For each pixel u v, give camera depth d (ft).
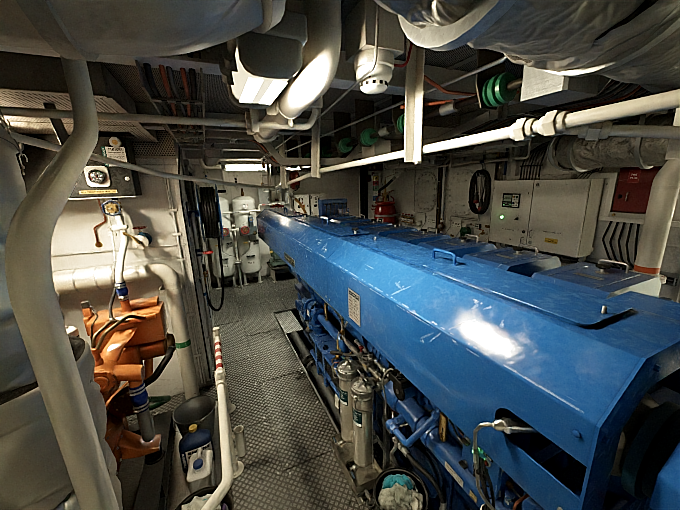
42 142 3.340
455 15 1.247
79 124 2.094
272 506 5.654
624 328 1.829
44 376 1.311
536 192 9.647
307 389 8.829
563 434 1.621
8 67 3.159
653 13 1.342
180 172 8.201
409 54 2.821
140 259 7.632
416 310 2.753
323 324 7.972
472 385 2.191
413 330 2.789
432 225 15.784
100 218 7.105
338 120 6.303
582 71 1.777
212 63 2.745
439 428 3.883
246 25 1.323
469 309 2.394
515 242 10.541
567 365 1.712
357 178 21.300
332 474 6.241
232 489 5.991
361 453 5.701
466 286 2.615
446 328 2.409
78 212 6.909
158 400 6.531
